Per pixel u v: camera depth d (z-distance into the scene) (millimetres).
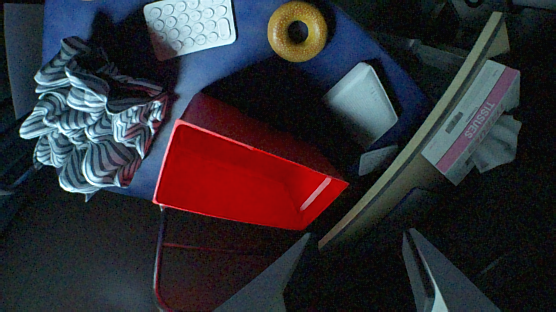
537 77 615
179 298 427
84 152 247
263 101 362
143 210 578
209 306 451
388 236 504
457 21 1023
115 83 199
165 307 293
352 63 356
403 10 995
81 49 172
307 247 62
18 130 226
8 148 228
